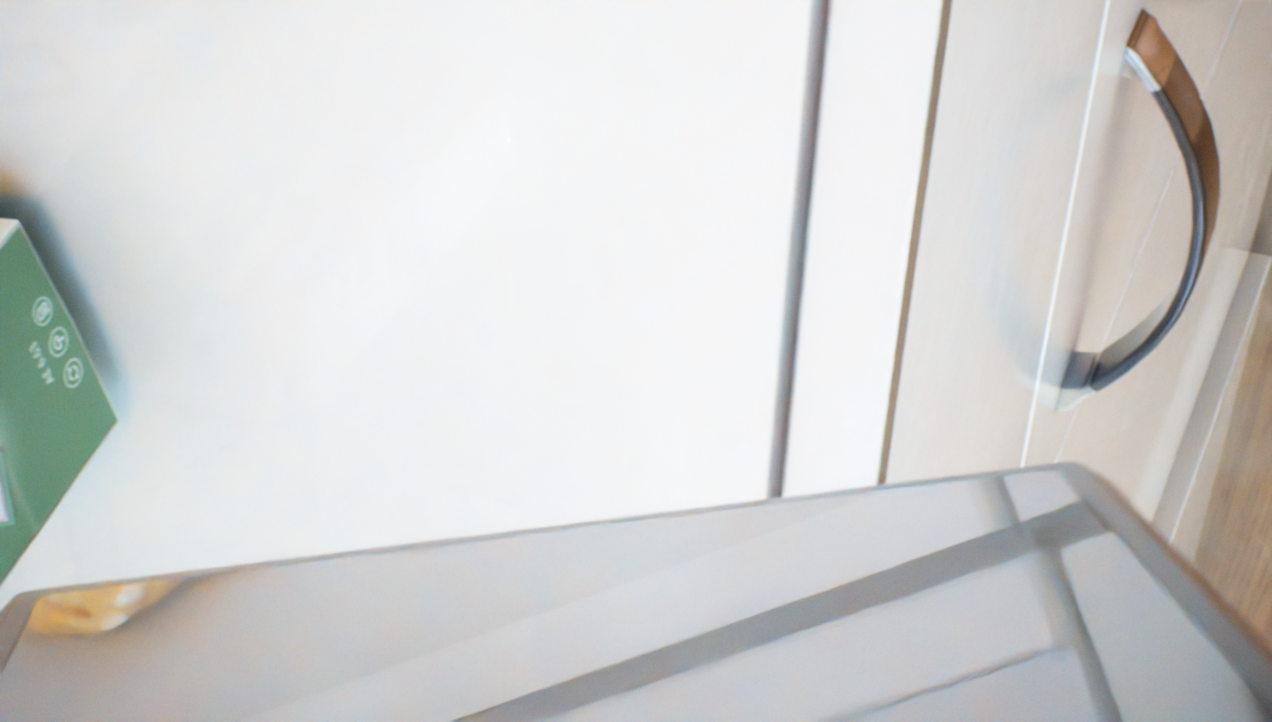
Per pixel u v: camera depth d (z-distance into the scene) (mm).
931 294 620
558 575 185
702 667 163
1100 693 150
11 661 180
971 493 193
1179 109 844
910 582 174
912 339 613
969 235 648
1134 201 991
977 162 628
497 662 168
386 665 170
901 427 635
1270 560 2045
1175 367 1444
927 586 173
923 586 173
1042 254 786
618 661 165
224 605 187
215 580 193
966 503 190
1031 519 185
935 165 576
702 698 157
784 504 196
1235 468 1991
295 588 189
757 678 159
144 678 173
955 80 570
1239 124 1376
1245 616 2092
